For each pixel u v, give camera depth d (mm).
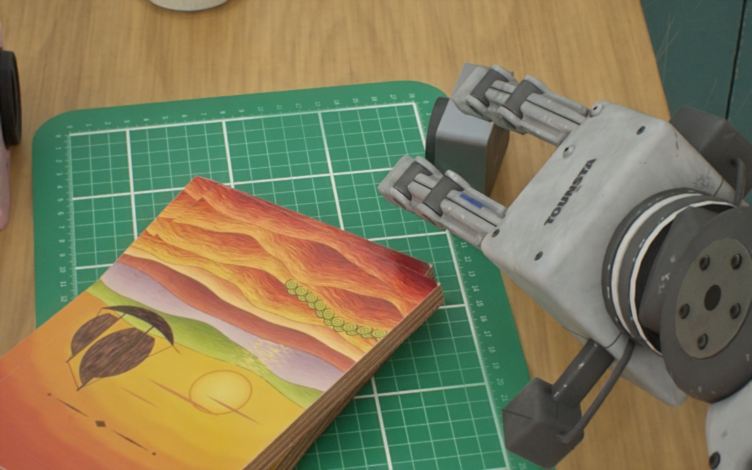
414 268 862
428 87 992
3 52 929
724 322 617
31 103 985
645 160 702
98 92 992
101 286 837
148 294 830
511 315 869
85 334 812
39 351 804
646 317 672
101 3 1051
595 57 1017
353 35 1029
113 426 767
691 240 651
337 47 1021
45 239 904
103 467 750
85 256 896
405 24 1037
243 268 841
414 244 903
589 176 715
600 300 708
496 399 830
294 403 773
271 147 955
